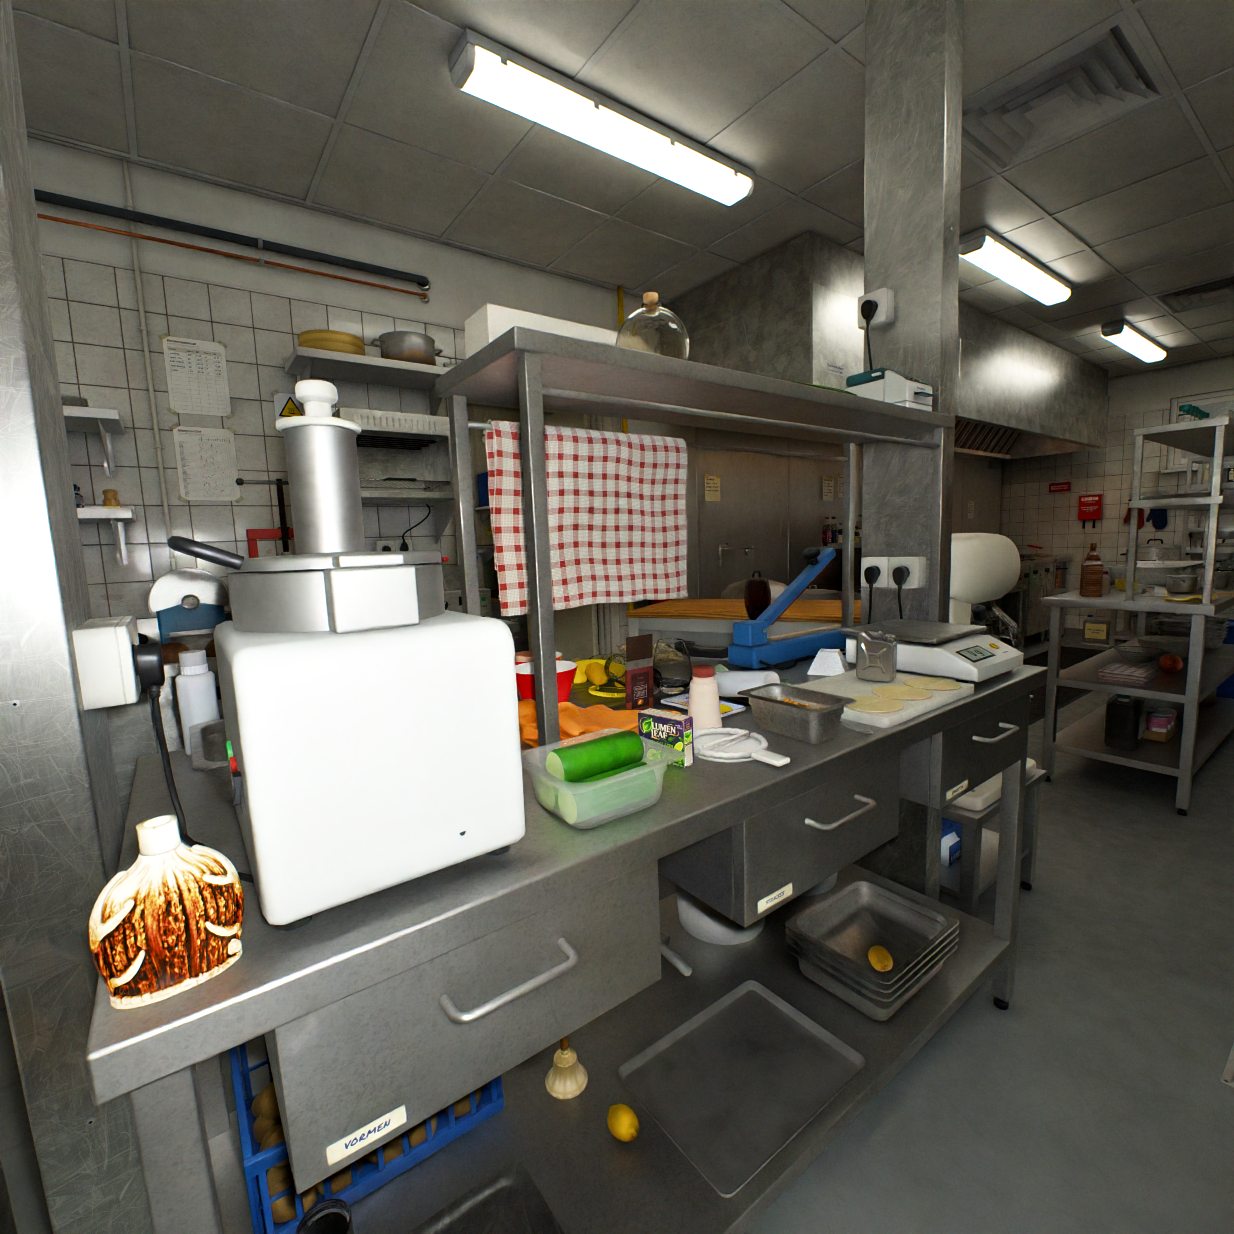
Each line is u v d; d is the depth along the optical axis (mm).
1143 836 2348
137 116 2024
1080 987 1588
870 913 1529
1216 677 2711
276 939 514
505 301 3208
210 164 2298
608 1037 1250
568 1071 1126
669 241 3053
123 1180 635
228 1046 445
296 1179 489
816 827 863
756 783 808
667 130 2191
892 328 1627
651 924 709
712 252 3188
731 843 819
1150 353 4974
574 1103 1103
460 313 3068
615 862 658
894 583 1654
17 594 553
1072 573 6606
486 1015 585
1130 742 2692
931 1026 1251
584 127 2044
